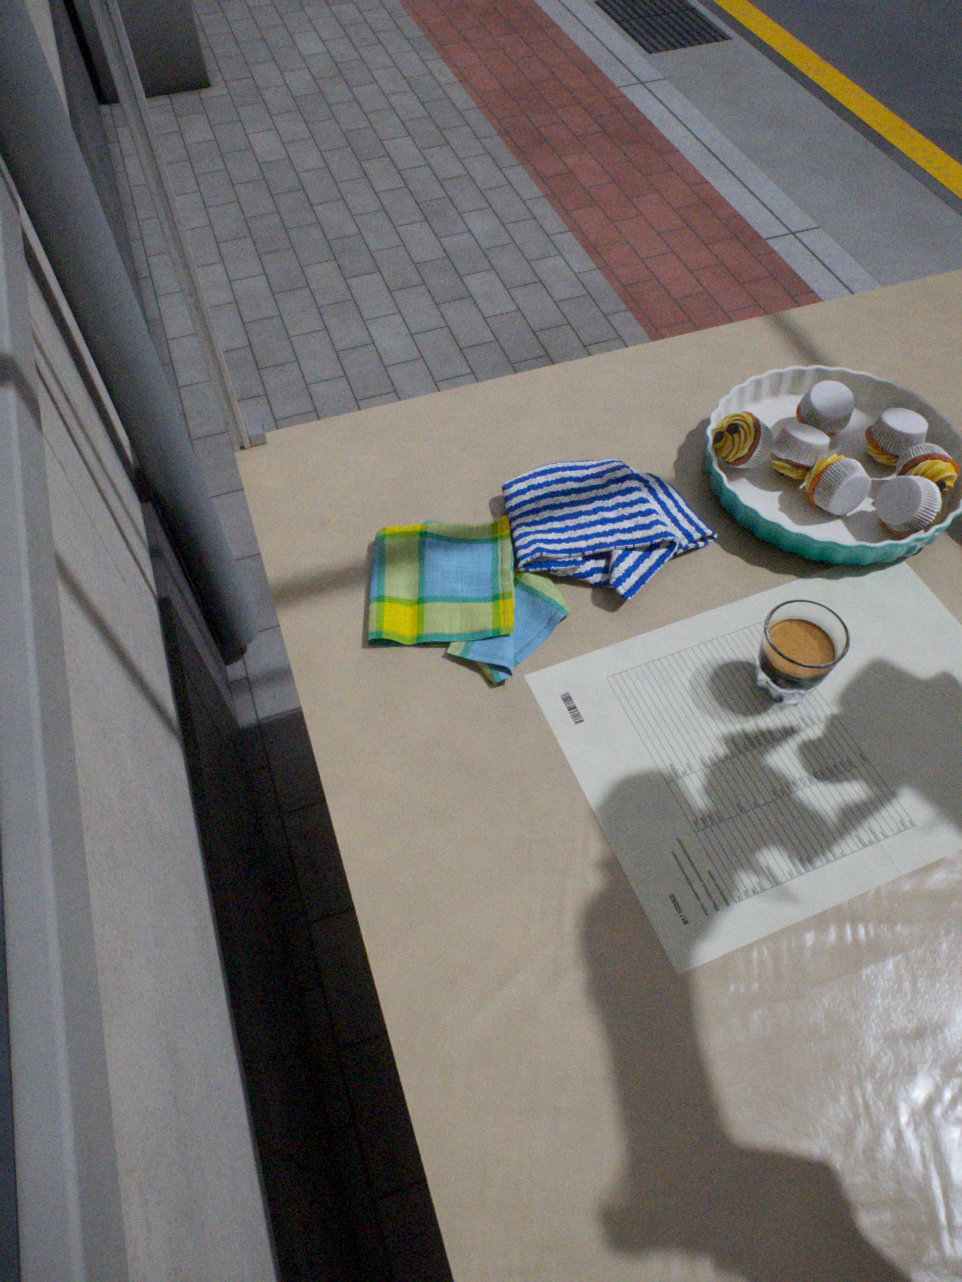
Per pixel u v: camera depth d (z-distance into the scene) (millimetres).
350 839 749
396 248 2511
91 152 2150
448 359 2228
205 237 2554
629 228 2556
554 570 897
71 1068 346
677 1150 616
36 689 442
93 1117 353
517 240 2527
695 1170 609
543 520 914
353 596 897
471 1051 654
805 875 727
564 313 2330
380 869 734
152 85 3026
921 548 925
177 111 2992
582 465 945
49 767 424
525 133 2879
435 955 694
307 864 1479
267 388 2172
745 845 742
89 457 1040
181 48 2971
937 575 904
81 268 1030
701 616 878
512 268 2449
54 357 1009
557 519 914
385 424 1043
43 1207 315
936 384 1072
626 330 2286
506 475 993
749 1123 625
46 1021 351
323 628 875
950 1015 664
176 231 809
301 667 849
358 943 1404
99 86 3104
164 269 2466
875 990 675
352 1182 1219
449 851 742
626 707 819
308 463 1007
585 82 3079
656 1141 619
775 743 796
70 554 809
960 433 1023
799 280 2402
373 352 2247
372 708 822
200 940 868
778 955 691
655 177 2714
